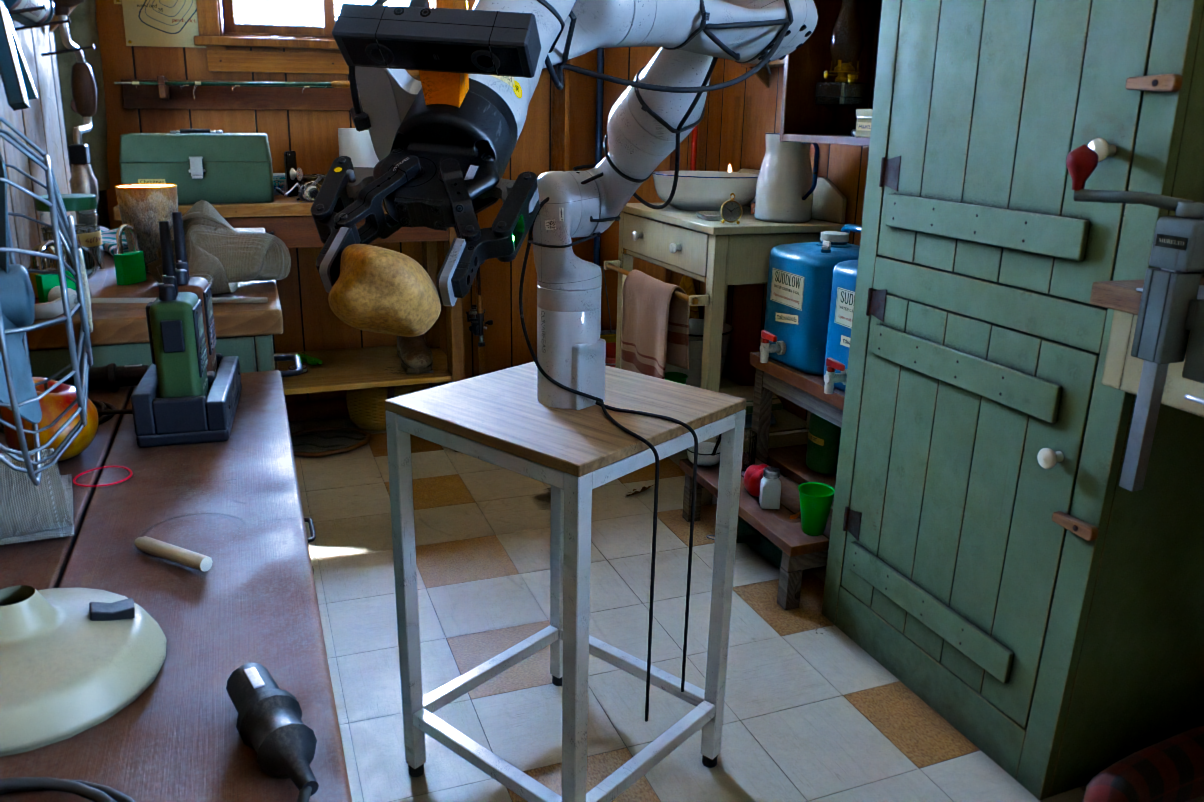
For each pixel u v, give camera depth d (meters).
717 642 1.480
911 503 1.733
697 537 2.429
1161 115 1.178
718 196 2.685
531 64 0.547
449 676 1.798
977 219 1.493
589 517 1.132
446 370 3.003
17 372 0.363
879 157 1.731
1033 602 1.464
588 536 1.139
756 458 2.528
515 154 3.296
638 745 1.609
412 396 1.349
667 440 1.231
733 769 1.553
